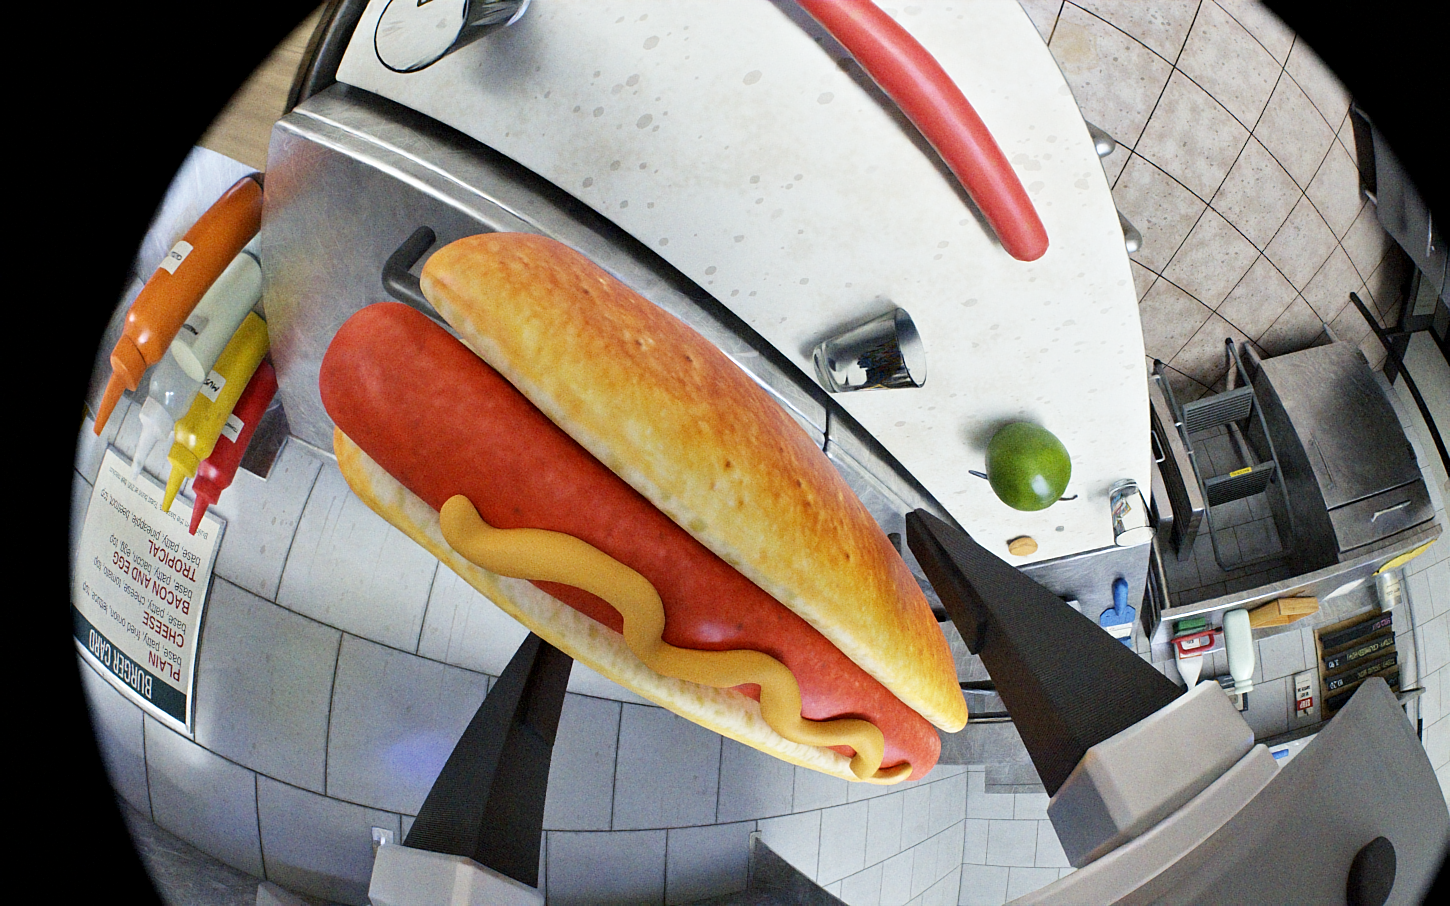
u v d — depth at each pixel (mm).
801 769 861
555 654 76
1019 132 121
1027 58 83
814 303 241
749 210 183
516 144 126
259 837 142
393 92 62
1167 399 1270
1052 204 153
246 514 227
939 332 251
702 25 86
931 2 68
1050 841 1237
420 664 394
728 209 182
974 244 188
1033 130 118
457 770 51
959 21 75
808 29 89
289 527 279
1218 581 1127
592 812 516
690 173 161
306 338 160
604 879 490
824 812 883
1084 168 127
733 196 175
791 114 132
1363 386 464
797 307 244
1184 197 563
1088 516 452
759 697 73
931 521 82
